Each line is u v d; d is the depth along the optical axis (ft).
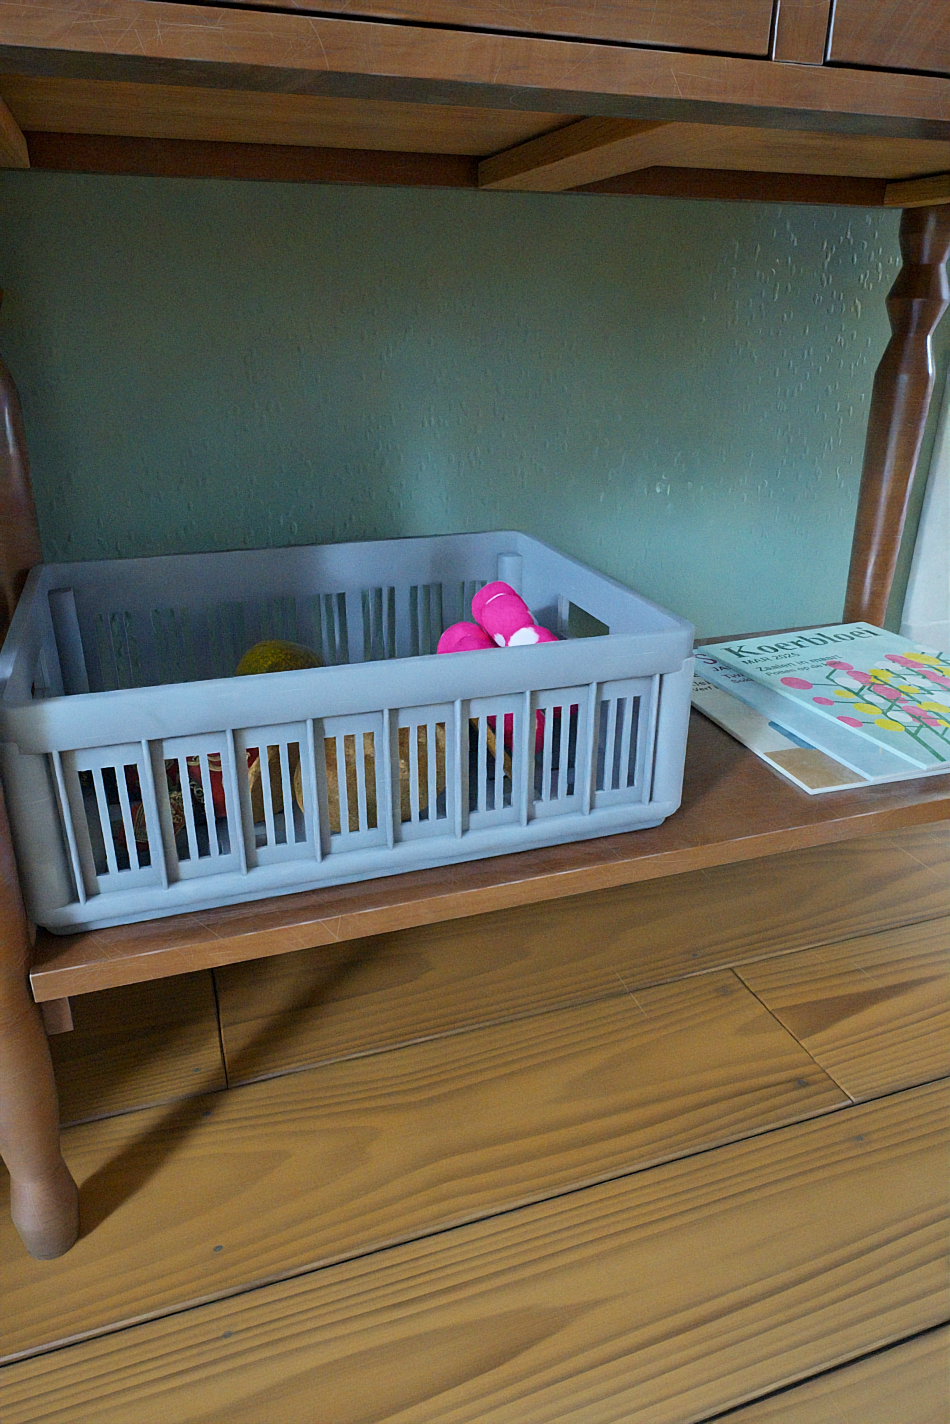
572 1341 1.679
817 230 3.039
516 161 2.186
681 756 1.972
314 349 2.674
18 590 2.364
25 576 2.363
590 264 2.840
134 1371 1.629
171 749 1.624
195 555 2.424
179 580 2.433
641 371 3.019
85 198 2.367
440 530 2.995
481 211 2.684
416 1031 2.397
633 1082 2.242
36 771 1.542
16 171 2.301
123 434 2.593
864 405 3.340
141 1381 1.614
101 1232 1.873
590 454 3.067
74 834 1.613
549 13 1.297
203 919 1.742
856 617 3.340
